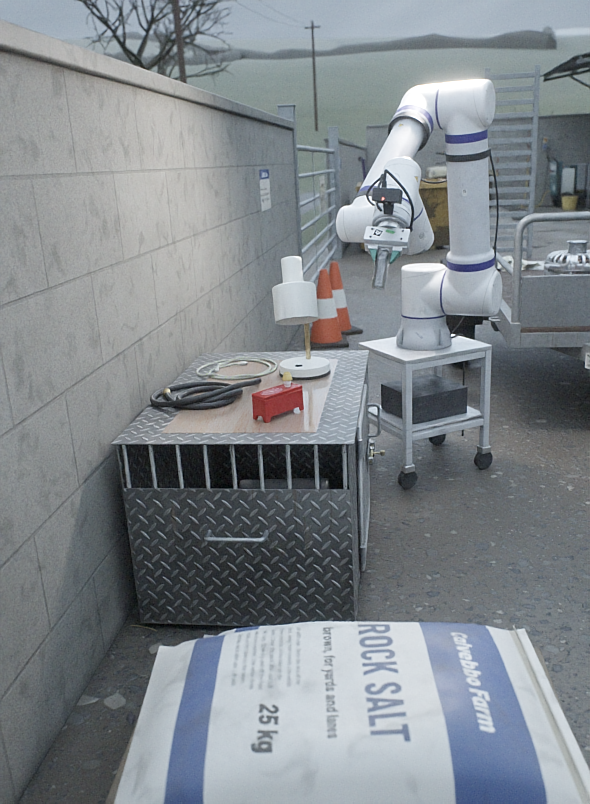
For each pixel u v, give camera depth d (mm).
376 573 2135
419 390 2715
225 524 1799
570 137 15730
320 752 970
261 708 1047
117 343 1924
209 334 2850
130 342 2017
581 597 1973
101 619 1809
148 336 2161
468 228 2418
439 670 1101
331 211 8914
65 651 1614
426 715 1013
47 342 1543
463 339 2766
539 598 1978
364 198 2062
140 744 1077
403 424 2604
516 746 985
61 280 1609
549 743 1012
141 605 1902
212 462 2645
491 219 12754
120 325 1946
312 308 2052
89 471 1746
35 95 1500
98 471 1797
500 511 2469
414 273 2581
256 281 3788
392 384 2803
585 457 2869
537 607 1939
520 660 1204
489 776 954
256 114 3716
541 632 1837
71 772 1478
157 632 1912
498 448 2998
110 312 1879
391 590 2048
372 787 950
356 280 7385
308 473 2657
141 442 1753
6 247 1385
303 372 2181
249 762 971
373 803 949
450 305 2561
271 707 1049
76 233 1685
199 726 1029
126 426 1983
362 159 13815
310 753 970
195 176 2671
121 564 1940
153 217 2213
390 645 1166
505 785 949
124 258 1977
